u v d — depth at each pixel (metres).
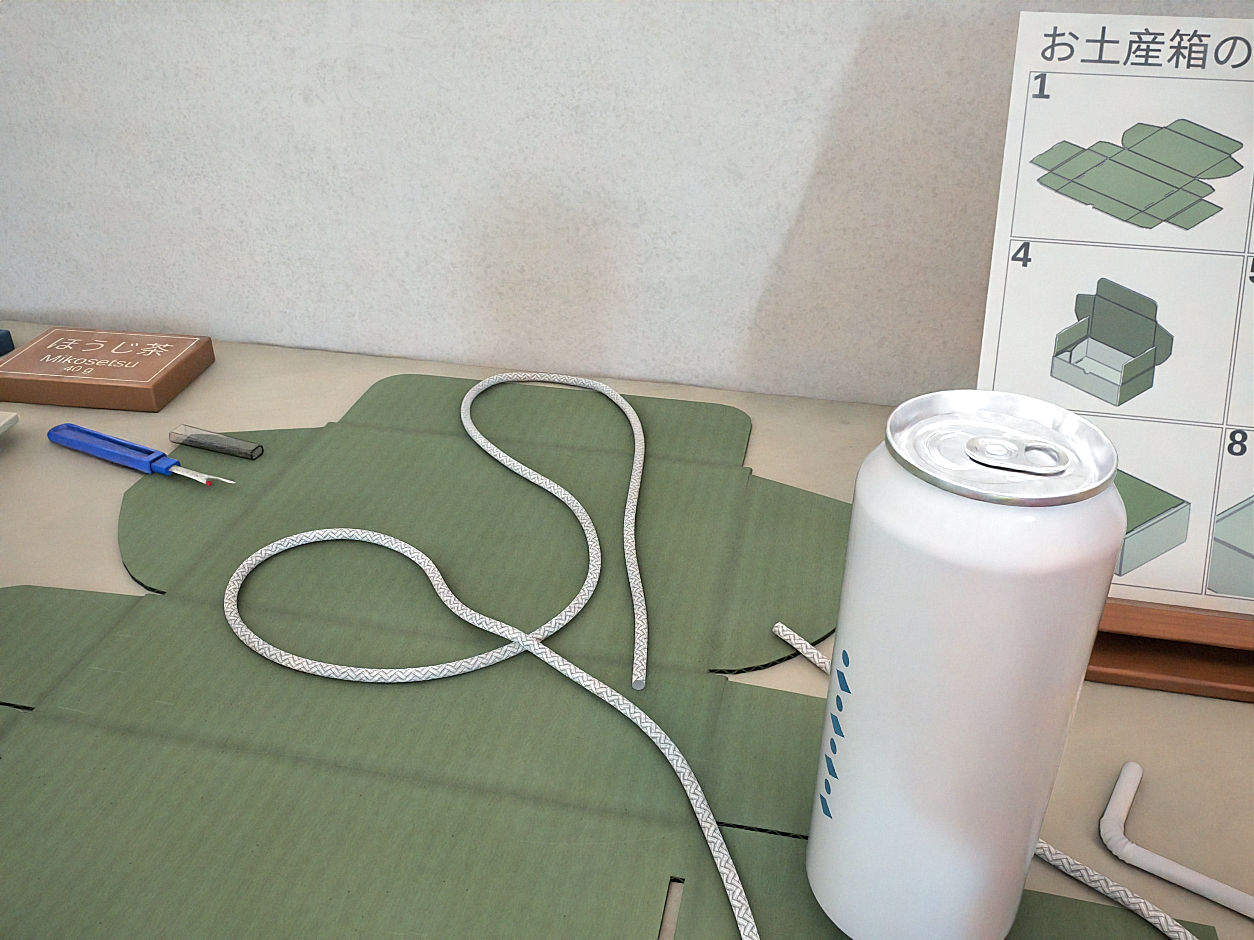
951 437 0.276
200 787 0.384
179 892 0.346
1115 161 0.447
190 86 0.655
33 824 0.370
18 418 0.602
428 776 0.390
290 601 0.478
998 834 0.291
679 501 0.552
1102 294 0.449
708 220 0.630
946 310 0.627
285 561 0.504
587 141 0.622
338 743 0.403
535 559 0.507
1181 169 0.443
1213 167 0.441
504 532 0.527
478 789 0.385
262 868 0.354
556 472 0.577
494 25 0.600
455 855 0.359
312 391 0.666
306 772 0.391
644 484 0.567
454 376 0.686
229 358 0.707
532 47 0.602
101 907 0.341
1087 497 0.247
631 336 0.676
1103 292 0.449
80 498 0.557
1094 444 0.270
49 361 0.659
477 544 0.518
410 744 0.403
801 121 0.592
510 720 0.415
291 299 0.714
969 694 0.265
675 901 0.348
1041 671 0.262
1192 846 0.368
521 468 0.570
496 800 0.380
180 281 0.725
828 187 0.606
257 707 0.420
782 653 0.450
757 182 0.613
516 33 0.600
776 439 0.616
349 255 0.689
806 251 0.627
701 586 0.490
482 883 0.350
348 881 0.350
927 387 0.652
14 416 0.599
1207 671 0.434
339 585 0.489
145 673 0.436
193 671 0.438
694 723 0.414
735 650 0.451
